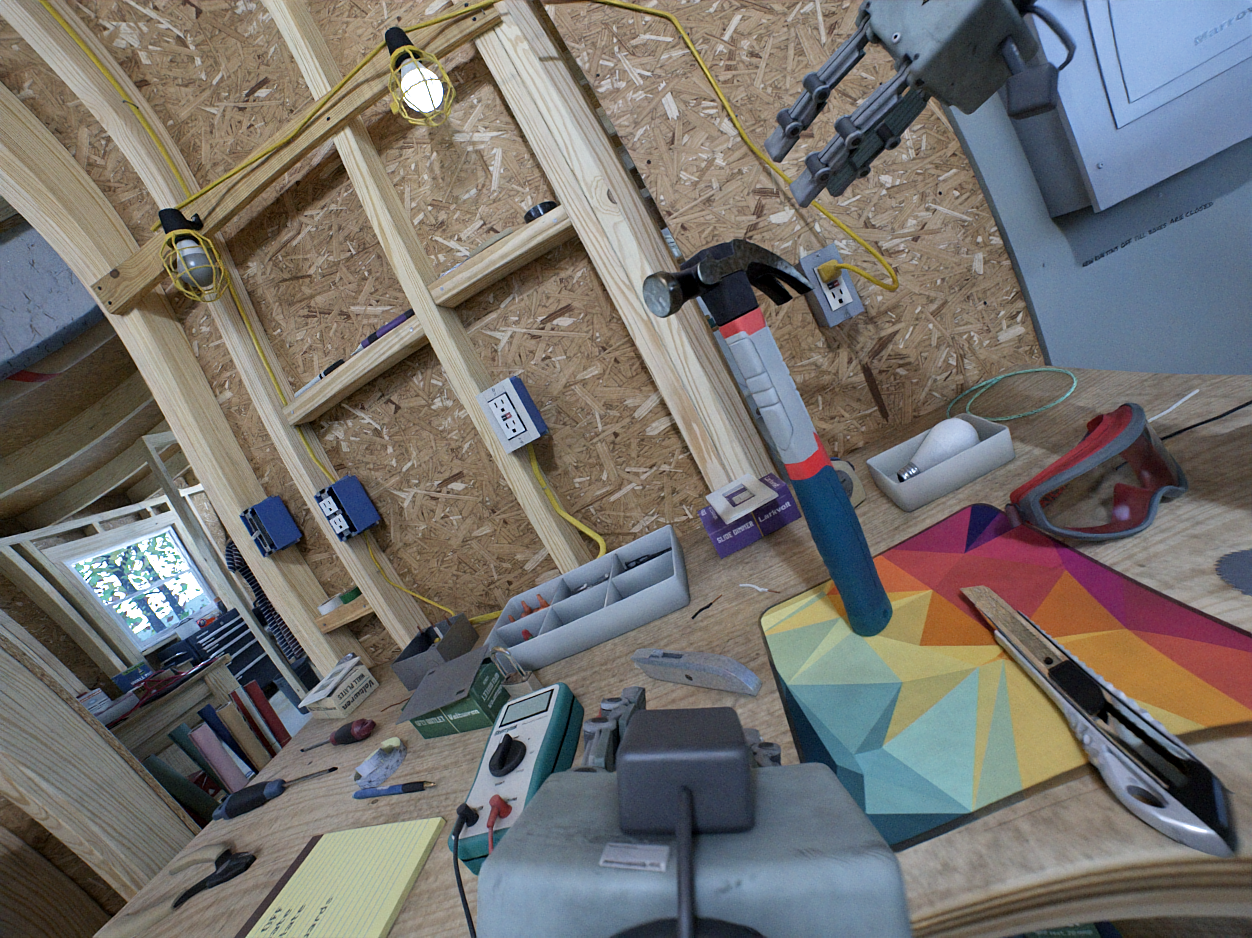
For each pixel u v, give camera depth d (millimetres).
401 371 788
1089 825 157
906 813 195
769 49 589
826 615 384
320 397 730
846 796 94
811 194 327
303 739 611
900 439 642
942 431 472
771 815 90
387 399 798
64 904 1081
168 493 2513
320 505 739
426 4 663
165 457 3427
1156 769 154
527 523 830
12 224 766
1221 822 141
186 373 761
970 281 639
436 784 392
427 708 443
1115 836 152
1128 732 170
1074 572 268
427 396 794
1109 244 597
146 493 3581
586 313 759
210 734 1237
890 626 331
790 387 310
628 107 614
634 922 68
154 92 703
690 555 643
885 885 66
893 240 635
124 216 748
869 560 327
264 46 681
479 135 709
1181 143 483
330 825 386
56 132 724
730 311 294
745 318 294
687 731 102
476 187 726
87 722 999
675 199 638
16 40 700
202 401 775
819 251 595
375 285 761
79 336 860
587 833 87
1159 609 212
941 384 670
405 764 445
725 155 623
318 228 744
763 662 370
